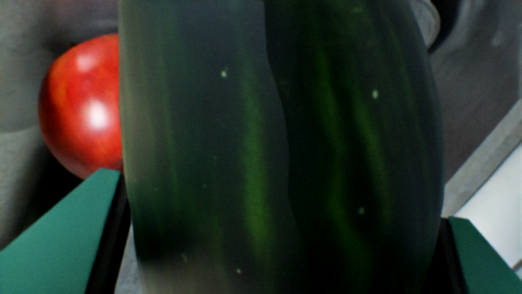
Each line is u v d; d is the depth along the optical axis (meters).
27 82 0.469
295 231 0.094
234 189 0.093
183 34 0.086
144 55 0.091
